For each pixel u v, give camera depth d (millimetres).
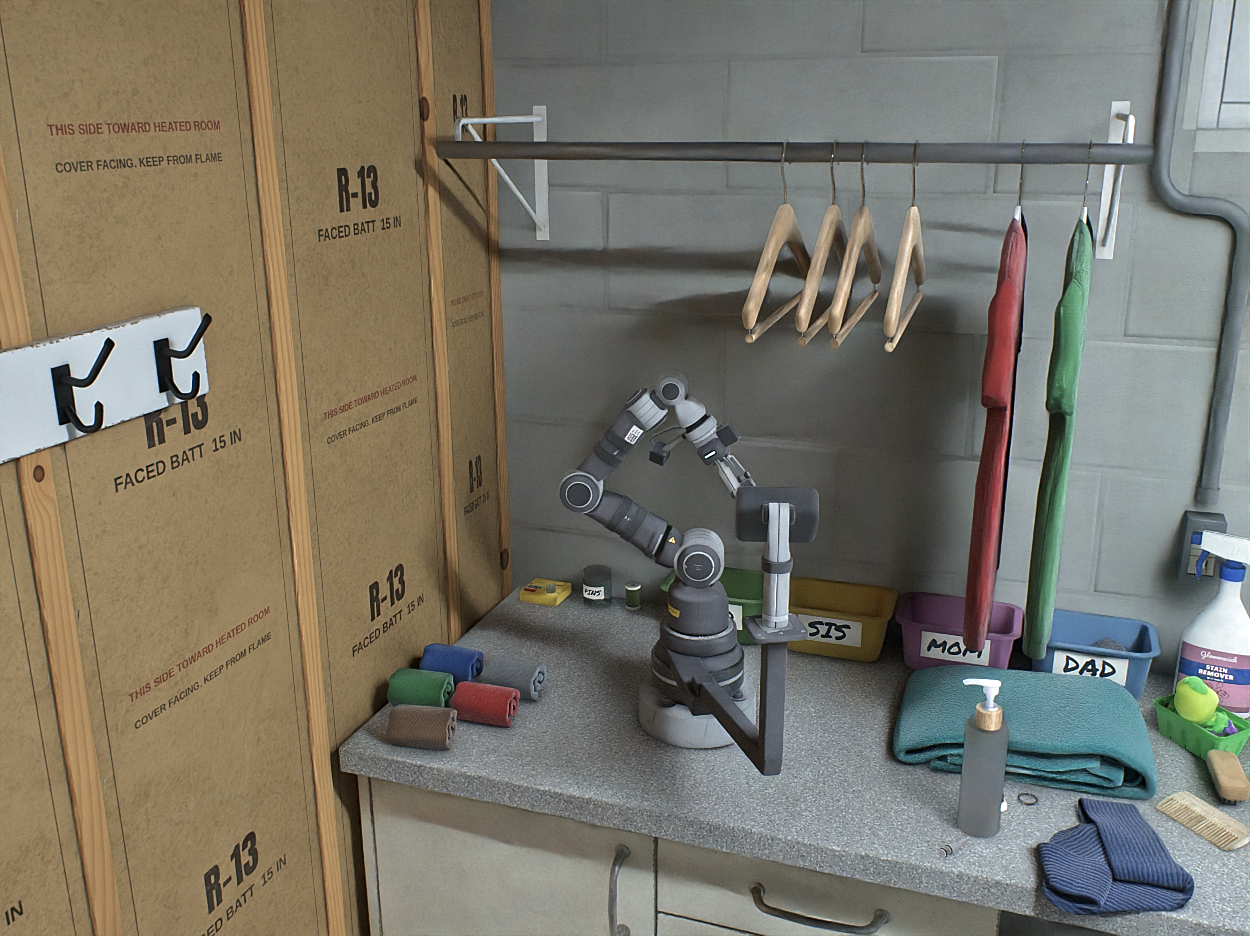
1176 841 1420
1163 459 1753
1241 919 1284
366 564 1717
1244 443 1709
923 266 1666
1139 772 1507
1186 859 1386
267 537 1488
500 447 2111
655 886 1579
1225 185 1626
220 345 1367
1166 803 1488
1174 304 1690
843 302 1372
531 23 1901
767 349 1916
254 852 1525
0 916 1140
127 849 1303
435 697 1711
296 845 1616
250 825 1511
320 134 1513
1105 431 1770
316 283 1538
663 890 1569
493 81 1951
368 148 1623
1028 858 1390
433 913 1724
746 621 1311
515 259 2027
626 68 1869
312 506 1579
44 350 1106
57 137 1117
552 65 1910
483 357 2019
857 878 1415
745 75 1807
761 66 1795
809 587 1990
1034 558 1421
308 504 1571
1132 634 1824
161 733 1335
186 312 1285
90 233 1166
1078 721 1556
